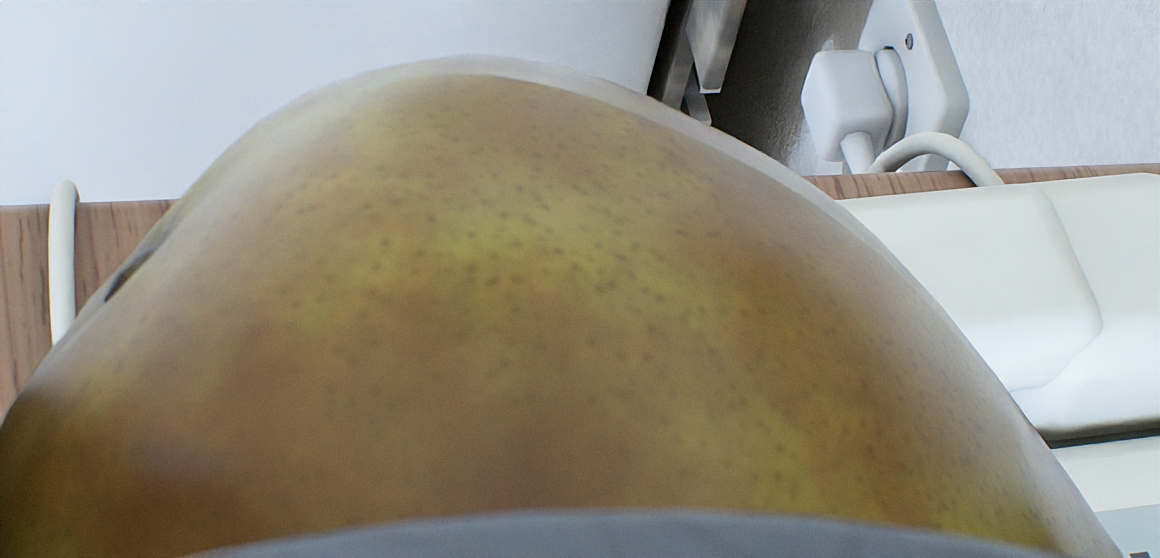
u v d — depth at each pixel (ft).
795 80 3.913
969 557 0.181
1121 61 2.945
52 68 3.512
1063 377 1.843
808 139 3.872
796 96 3.912
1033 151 3.165
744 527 0.183
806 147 3.881
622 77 3.717
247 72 3.581
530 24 3.610
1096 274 1.862
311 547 0.184
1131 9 2.918
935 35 3.387
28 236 1.973
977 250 1.849
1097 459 1.857
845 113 3.402
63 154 3.631
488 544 0.180
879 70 3.457
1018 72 3.196
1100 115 2.998
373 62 3.609
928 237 1.849
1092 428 1.890
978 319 1.814
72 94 3.553
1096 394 1.859
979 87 3.303
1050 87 3.115
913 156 2.201
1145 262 1.876
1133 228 1.893
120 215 1.998
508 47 3.635
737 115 4.162
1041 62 3.135
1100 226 1.889
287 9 3.511
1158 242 1.889
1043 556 0.186
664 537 0.180
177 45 3.522
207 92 3.595
